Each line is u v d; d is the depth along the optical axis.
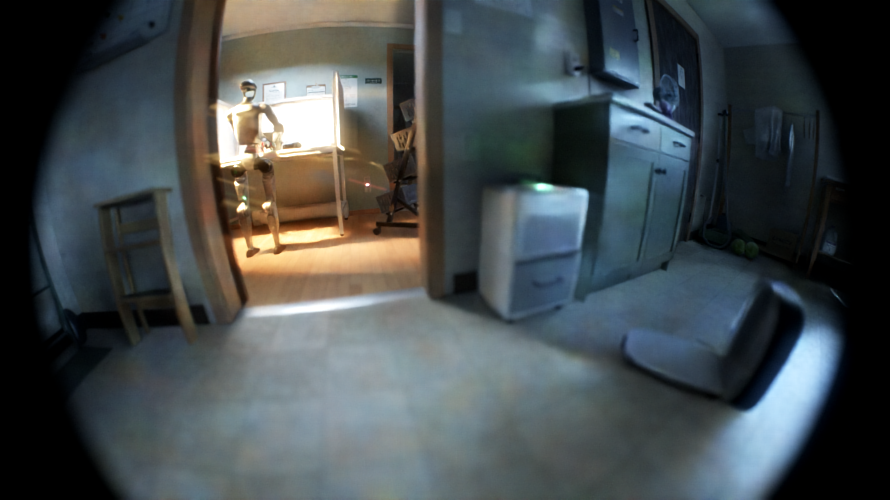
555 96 1.053
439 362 0.768
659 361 0.598
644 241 1.092
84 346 0.455
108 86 0.398
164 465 0.274
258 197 2.588
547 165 1.151
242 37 1.903
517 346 0.827
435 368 0.742
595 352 0.755
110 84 0.400
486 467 0.433
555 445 0.465
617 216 0.970
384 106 2.753
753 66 1.236
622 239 1.028
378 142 2.869
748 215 1.783
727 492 0.202
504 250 0.866
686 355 0.590
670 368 0.566
